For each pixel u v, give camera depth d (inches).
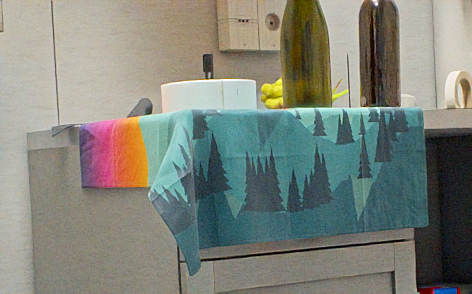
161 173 70.88
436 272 114.23
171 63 97.67
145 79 96.25
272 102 92.14
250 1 100.23
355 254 81.50
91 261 82.77
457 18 112.66
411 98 106.45
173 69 97.80
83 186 82.30
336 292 80.97
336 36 107.96
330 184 78.75
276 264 77.53
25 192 90.24
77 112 92.70
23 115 90.02
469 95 111.17
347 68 108.80
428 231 113.50
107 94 94.22
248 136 74.73
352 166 79.91
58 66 91.66
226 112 73.91
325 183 78.44
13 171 89.63
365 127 80.56
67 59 92.10
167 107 78.19
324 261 79.90
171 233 74.28
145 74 96.24
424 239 113.21
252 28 100.40
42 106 90.93
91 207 82.18
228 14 98.95
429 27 114.78
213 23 100.03
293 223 77.22
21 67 89.84
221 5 99.58
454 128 85.92
